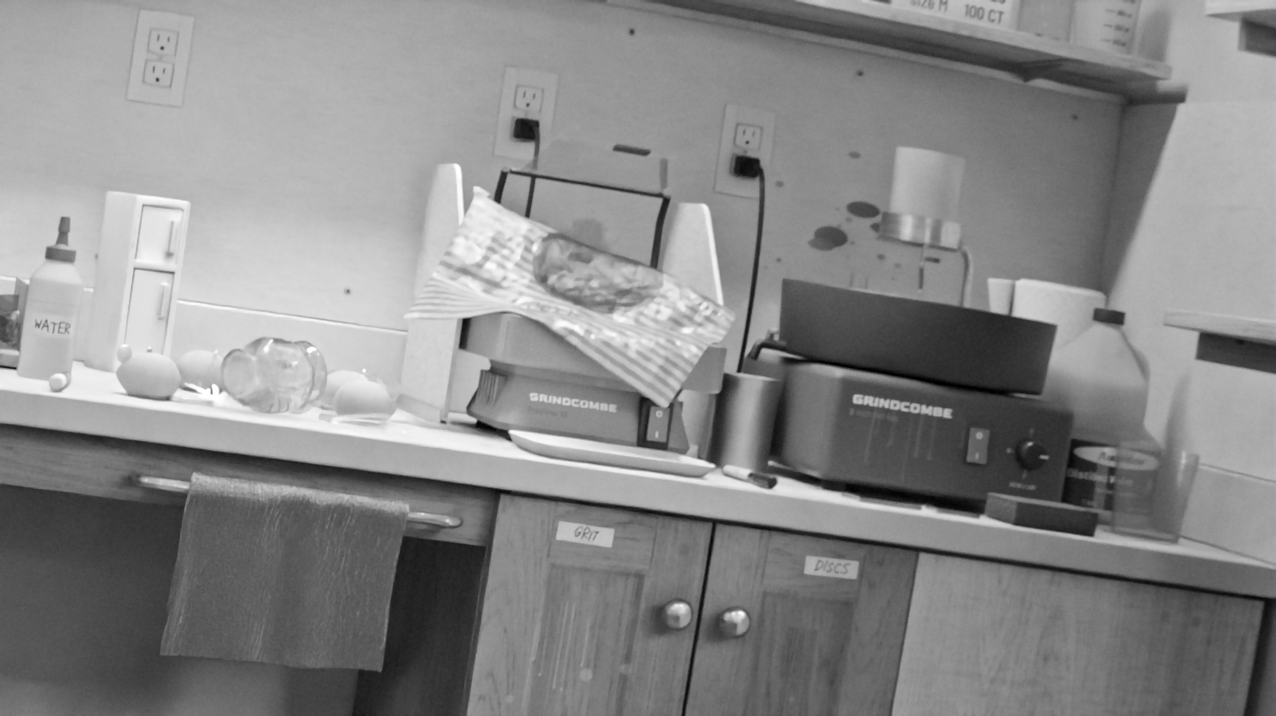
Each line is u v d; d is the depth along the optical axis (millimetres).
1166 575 2927
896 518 2875
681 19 3408
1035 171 3498
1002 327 2991
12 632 3422
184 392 3052
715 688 2898
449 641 2978
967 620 2925
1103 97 3492
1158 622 2956
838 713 2921
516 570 2851
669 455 2990
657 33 3407
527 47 3389
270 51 3349
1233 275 3151
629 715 2890
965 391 2999
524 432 2962
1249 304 3104
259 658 2787
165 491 2811
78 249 3355
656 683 2888
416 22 3366
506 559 2847
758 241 3362
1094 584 2939
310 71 3359
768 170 3447
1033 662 2942
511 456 2812
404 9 3362
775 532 2881
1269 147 3083
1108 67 3315
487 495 2854
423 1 3364
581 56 3399
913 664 2924
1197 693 2975
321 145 3374
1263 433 3040
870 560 2900
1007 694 2944
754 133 3436
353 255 3400
